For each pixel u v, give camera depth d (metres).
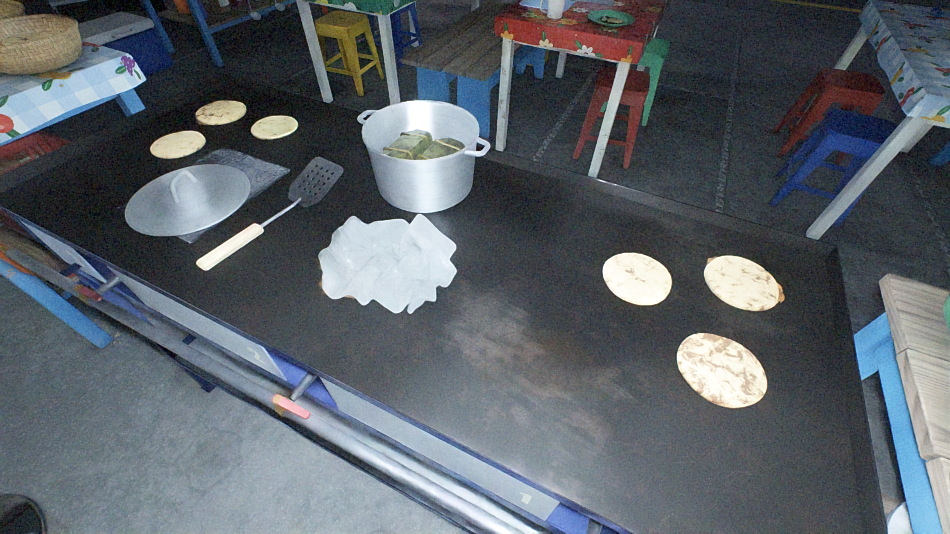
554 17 1.920
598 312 0.638
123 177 0.847
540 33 1.892
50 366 1.482
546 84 3.125
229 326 0.638
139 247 0.714
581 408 0.534
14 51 1.091
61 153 0.870
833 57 3.597
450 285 0.669
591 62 3.424
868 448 0.482
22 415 1.362
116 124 0.942
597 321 0.627
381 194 0.805
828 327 0.627
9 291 1.706
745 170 2.401
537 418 0.524
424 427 0.538
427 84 2.498
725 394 0.539
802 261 0.721
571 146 2.541
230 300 0.640
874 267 1.892
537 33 1.898
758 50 3.675
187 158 0.897
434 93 2.521
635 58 1.789
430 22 4.009
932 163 2.477
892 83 1.688
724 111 2.887
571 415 0.527
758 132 2.699
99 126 2.596
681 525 0.447
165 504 1.196
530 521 1.008
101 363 1.494
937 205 2.212
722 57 3.550
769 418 0.529
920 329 0.628
